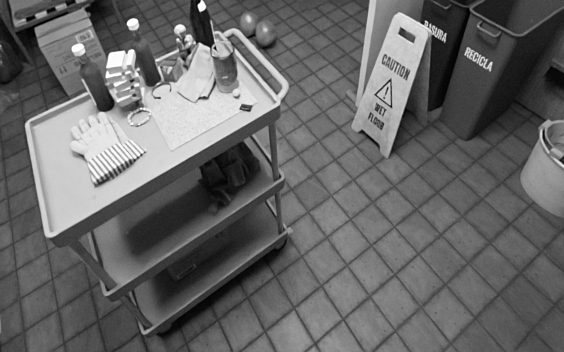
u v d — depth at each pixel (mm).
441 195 1821
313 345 1460
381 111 1918
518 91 2003
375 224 1753
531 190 1749
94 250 1188
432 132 2066
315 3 2973
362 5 2911
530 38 1599
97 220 899
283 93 1074
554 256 1589
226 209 1267
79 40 2370
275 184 1285
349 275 1616
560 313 1452
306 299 1569
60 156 1029
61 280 1715
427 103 1945
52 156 1031
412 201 1812
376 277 1600
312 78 2432
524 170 1793
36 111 2464
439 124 2098
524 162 1896
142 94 1126
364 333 1469
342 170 1961
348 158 2006
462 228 1704
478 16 1616
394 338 1449
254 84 1145
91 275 1718
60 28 2370
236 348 1475
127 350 1505
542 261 1581
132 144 1024
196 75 1130
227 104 1097
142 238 1226
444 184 1855
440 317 1481
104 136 1026
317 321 1511
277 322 1524
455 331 1445
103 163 965
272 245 1547
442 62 1911
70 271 1739
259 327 1516
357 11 2866
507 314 1466
